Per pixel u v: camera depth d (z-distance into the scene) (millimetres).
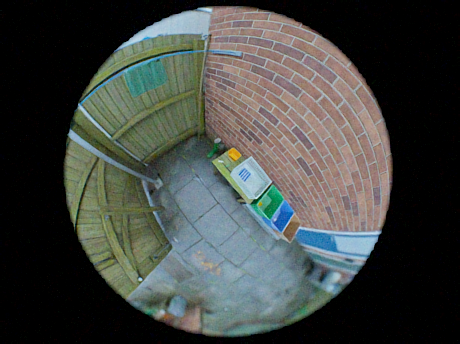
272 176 1029
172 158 1508
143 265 297
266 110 582
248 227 1327
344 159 266
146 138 962
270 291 732
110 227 235
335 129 250
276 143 718
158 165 1402
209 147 1734
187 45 272
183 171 1469
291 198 937
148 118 769
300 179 699
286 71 257
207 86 820
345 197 310
